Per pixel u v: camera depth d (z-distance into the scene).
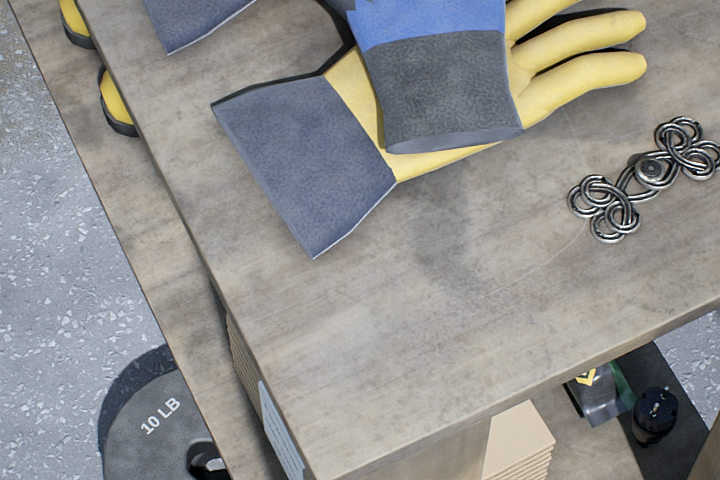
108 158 1.645
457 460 0.904
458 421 0.821
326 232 0.858
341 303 0.853
